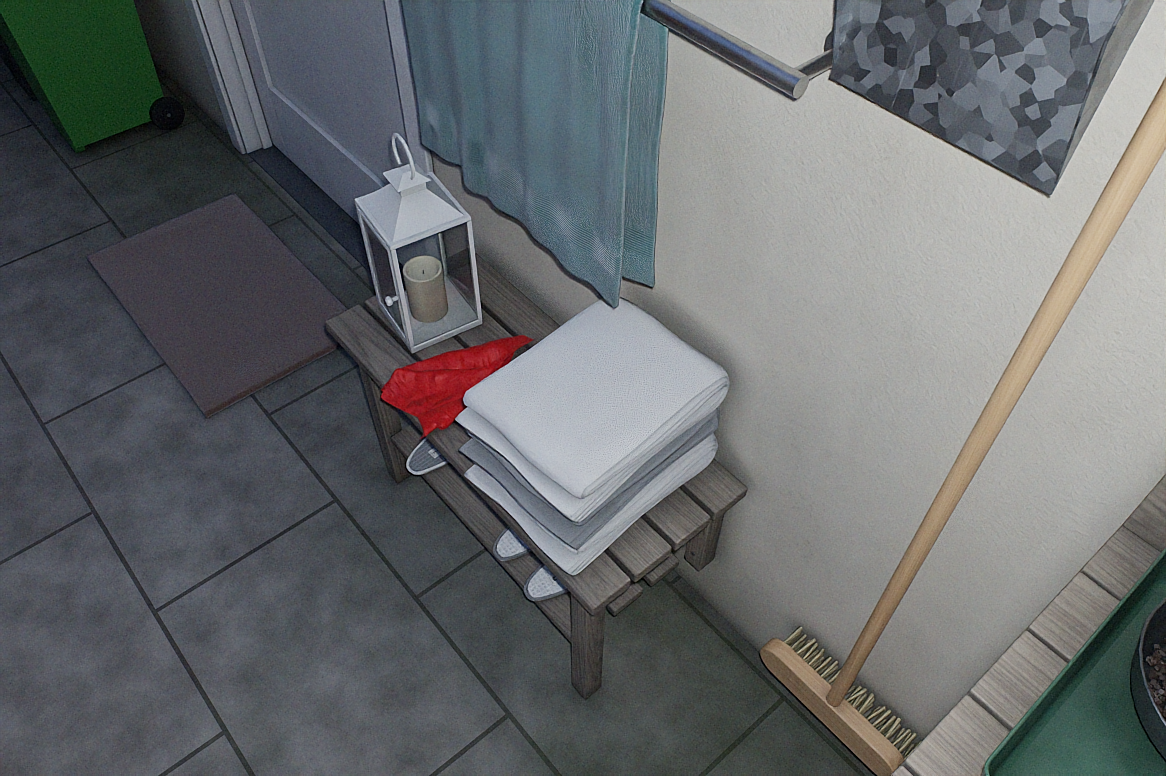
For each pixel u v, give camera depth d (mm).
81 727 1610
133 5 2513
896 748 1394
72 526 1875
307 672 1679
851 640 1434
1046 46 688
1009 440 977
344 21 1950
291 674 1676
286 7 2158
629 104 1026
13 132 2767
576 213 1220
